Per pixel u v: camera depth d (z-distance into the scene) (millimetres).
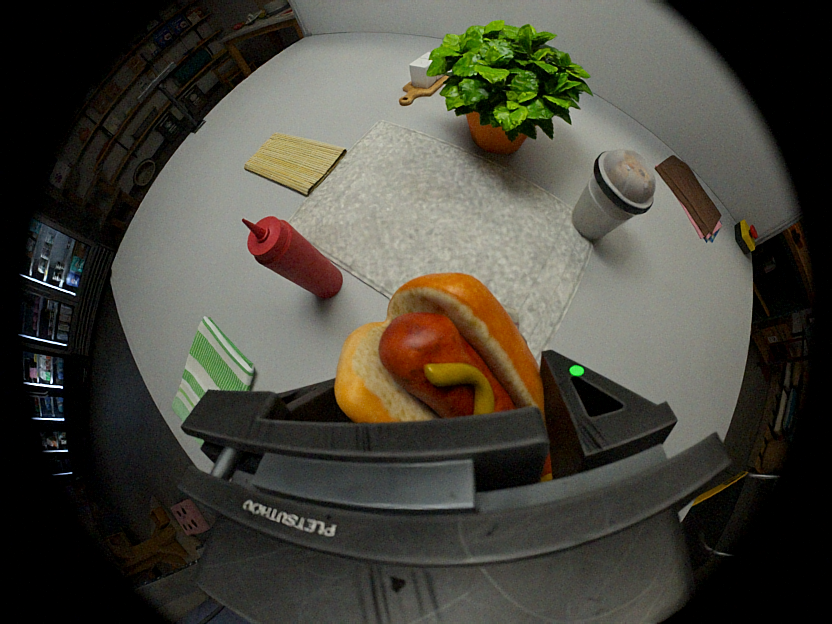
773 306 461
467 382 66
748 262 317
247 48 1505
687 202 357
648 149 402
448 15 427
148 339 435
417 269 390
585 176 400
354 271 399
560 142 418
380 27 552
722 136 210
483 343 73
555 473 73
